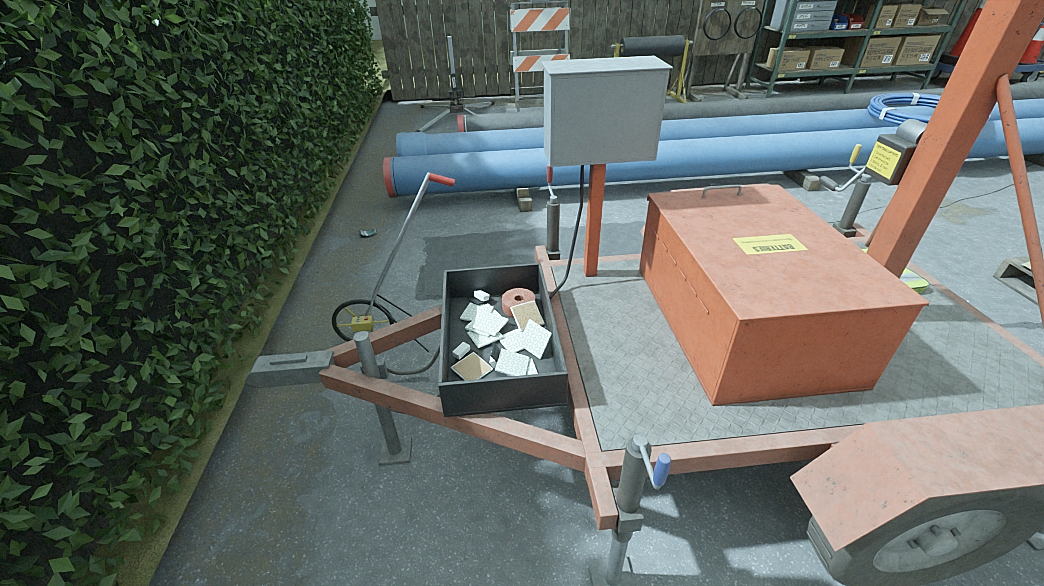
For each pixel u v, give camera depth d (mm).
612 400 1490
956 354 1612
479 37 5543
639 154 1673
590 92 1531
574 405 1482
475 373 1573
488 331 1706
